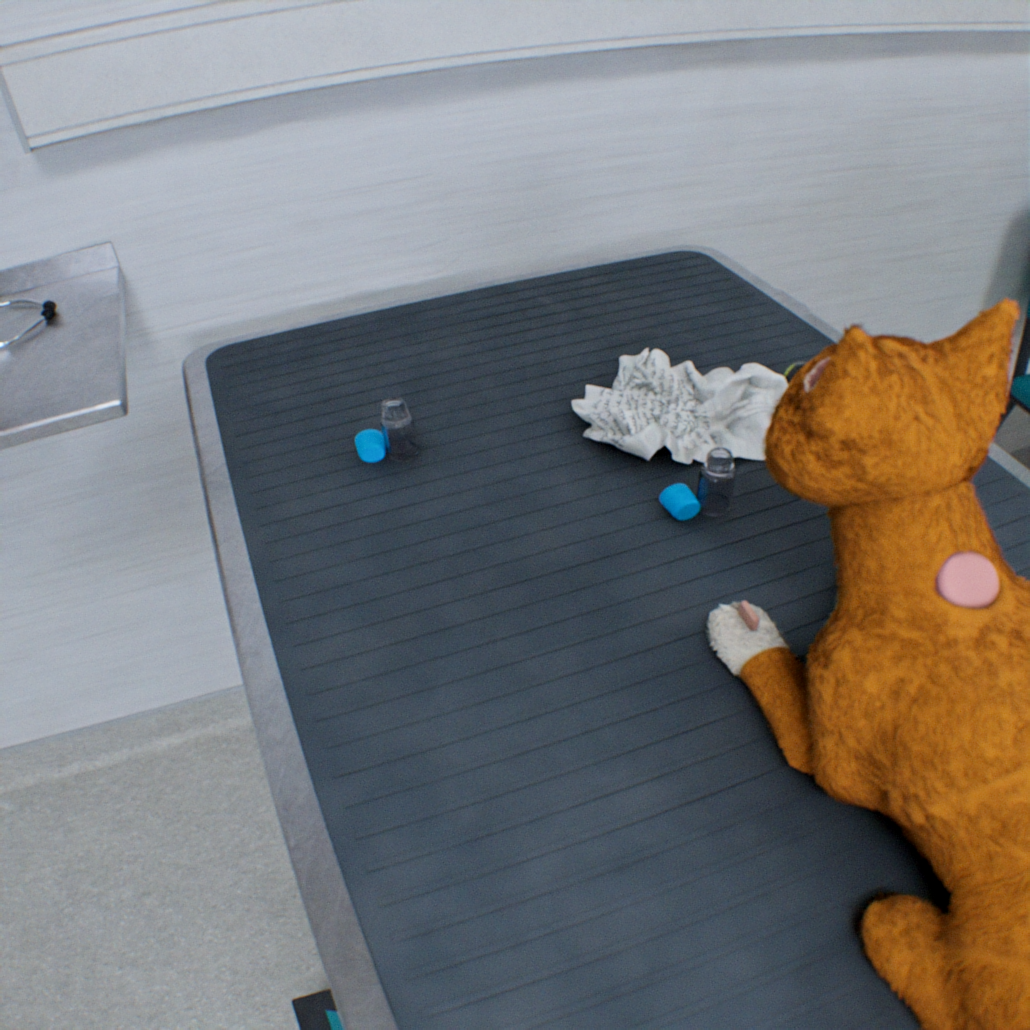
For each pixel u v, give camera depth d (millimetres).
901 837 411
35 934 1109
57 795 1303
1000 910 310
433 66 745
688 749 463
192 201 799
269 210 837
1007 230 1239
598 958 373
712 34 811
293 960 1092
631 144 927
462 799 445
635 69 861
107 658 1204
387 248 918
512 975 368
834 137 1010
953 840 336
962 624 356
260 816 1277
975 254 1253
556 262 1009
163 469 1013
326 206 857
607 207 977
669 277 901
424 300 885
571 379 753
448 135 847
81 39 615
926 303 1293
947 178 1121
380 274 938
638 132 919
